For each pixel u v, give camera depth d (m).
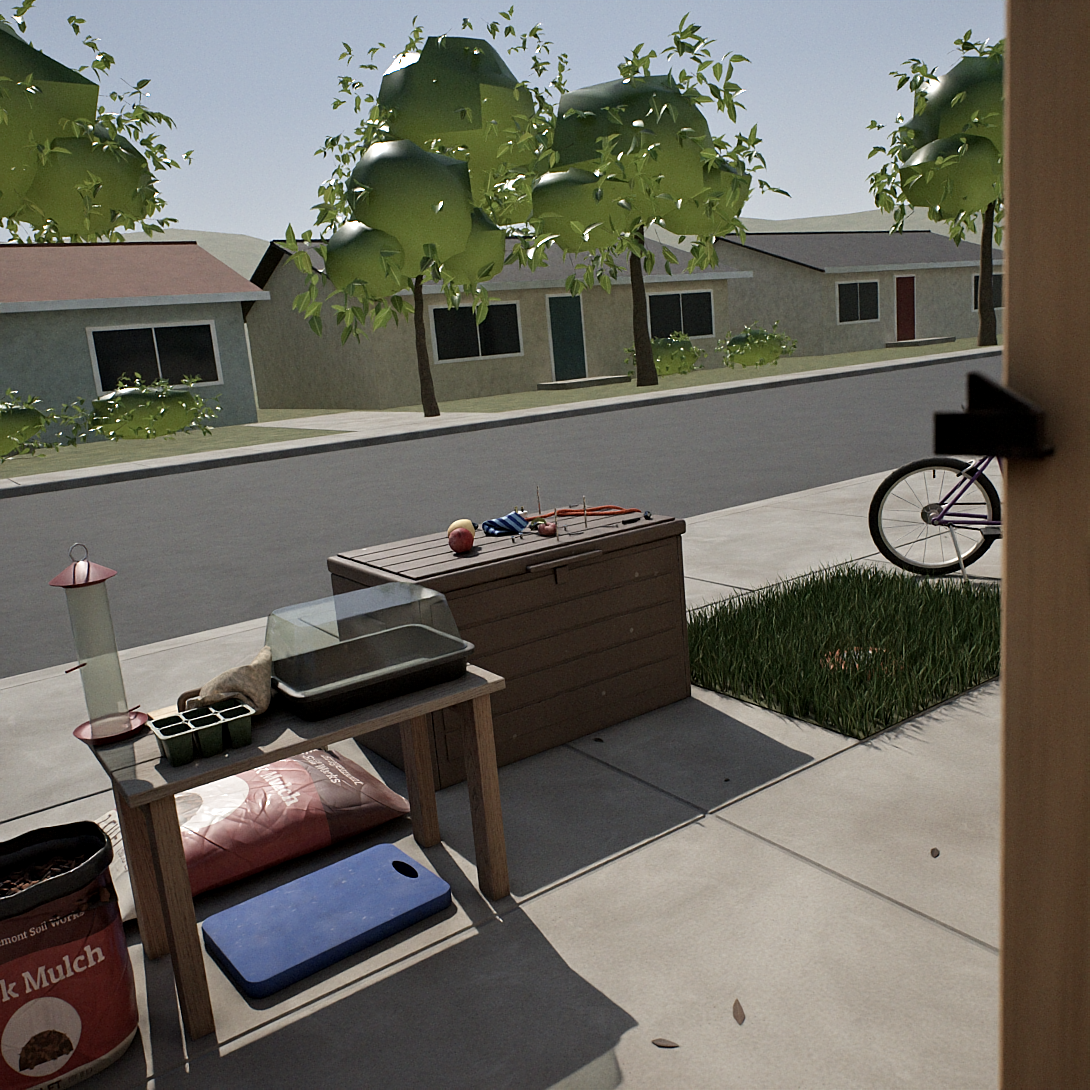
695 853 2.061
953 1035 1.480
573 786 2.423
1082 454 0.411
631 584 2.755
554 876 2.021
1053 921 0.462
